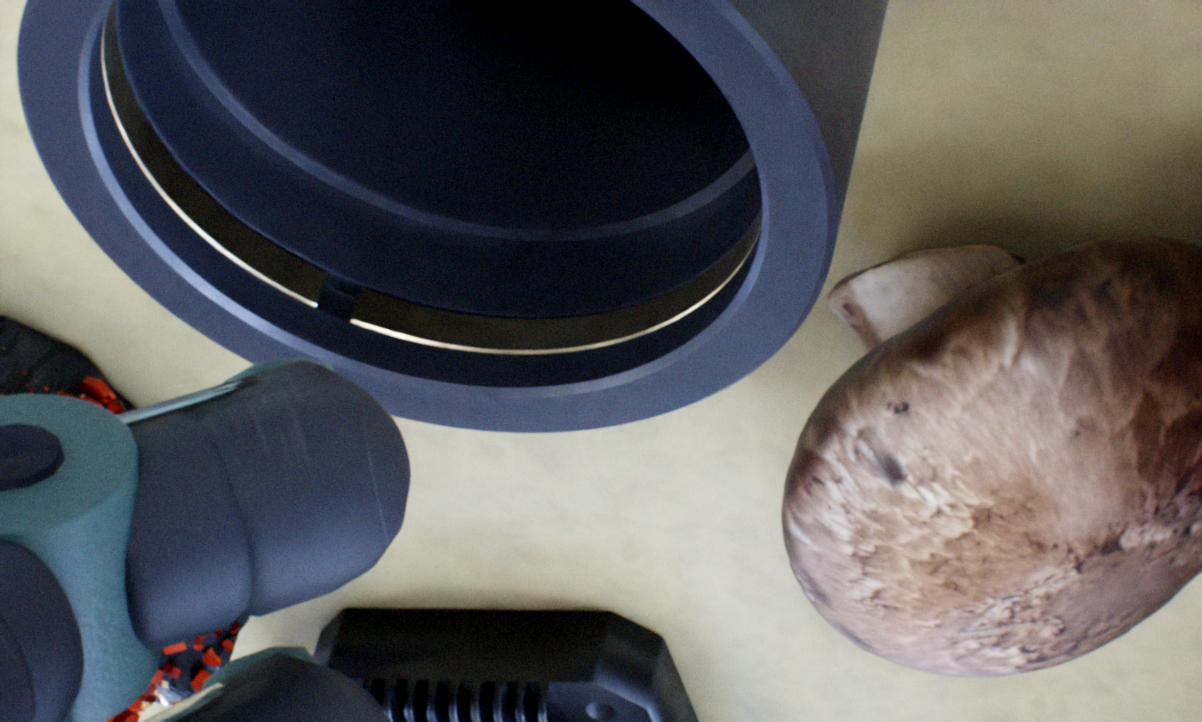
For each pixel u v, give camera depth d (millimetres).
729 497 363
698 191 274
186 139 273
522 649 383
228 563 170
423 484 372
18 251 356
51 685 163
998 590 305
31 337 364
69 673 164
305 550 172
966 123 312
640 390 269
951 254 316
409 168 285
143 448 170
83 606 166
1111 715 379
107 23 257
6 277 359
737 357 263
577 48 295
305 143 282
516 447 364
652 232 278
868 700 387
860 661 381
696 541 370
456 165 287
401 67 291
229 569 170
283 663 180
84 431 170
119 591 168
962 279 315
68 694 165
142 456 169
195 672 382
